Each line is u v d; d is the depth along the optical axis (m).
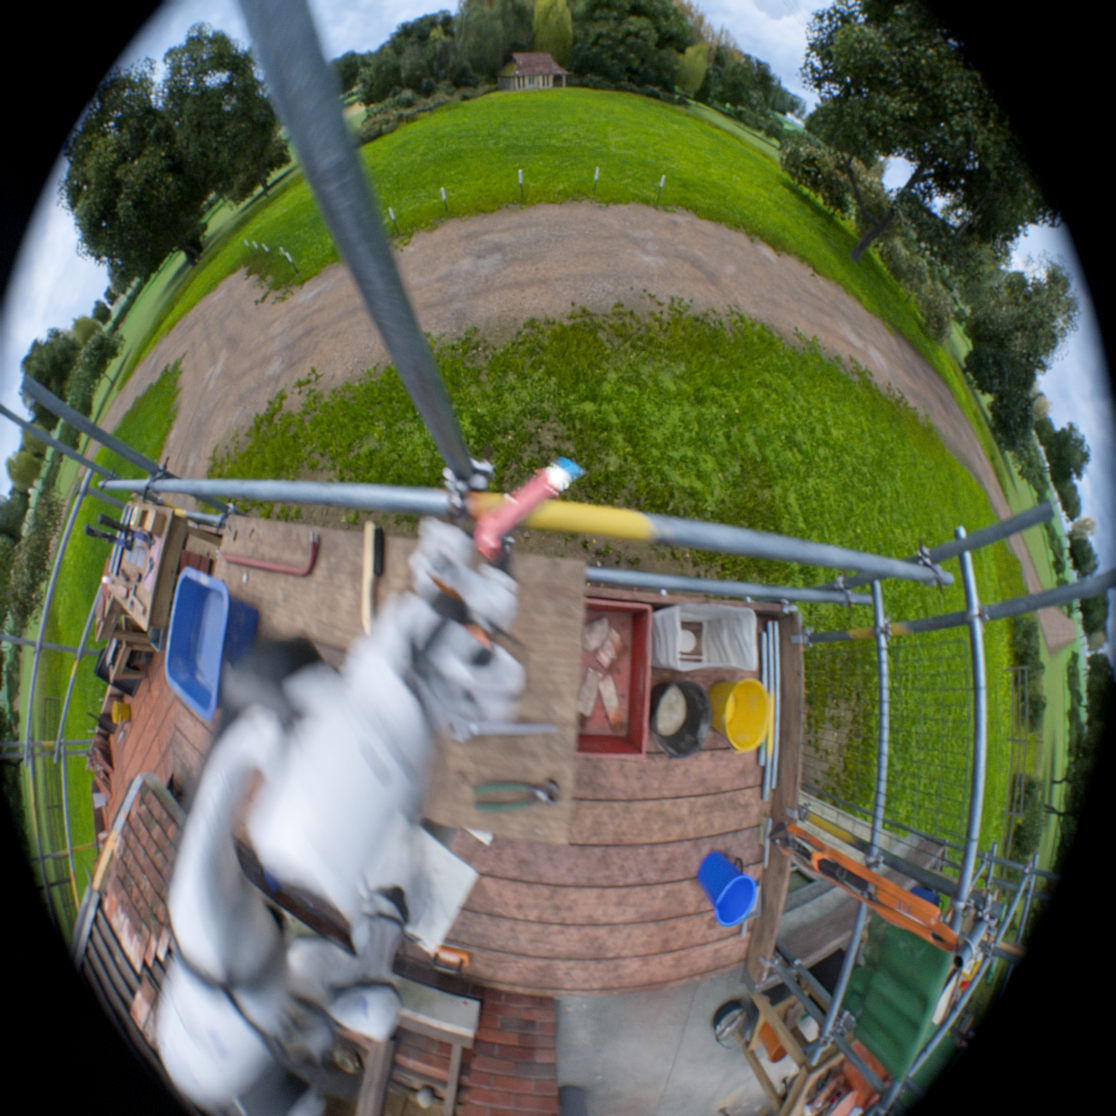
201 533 0.994
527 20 16.320
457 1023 0.633
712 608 1.144
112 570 0.660
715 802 1.213
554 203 7.190
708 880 1.004
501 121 12.250
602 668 1.400
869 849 0.522
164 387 6.038
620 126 12.280
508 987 0.922
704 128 18.385
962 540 0.365
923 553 0.507
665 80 20.493
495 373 5.003
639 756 1.058
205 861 0.077
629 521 0.501
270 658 0.146
